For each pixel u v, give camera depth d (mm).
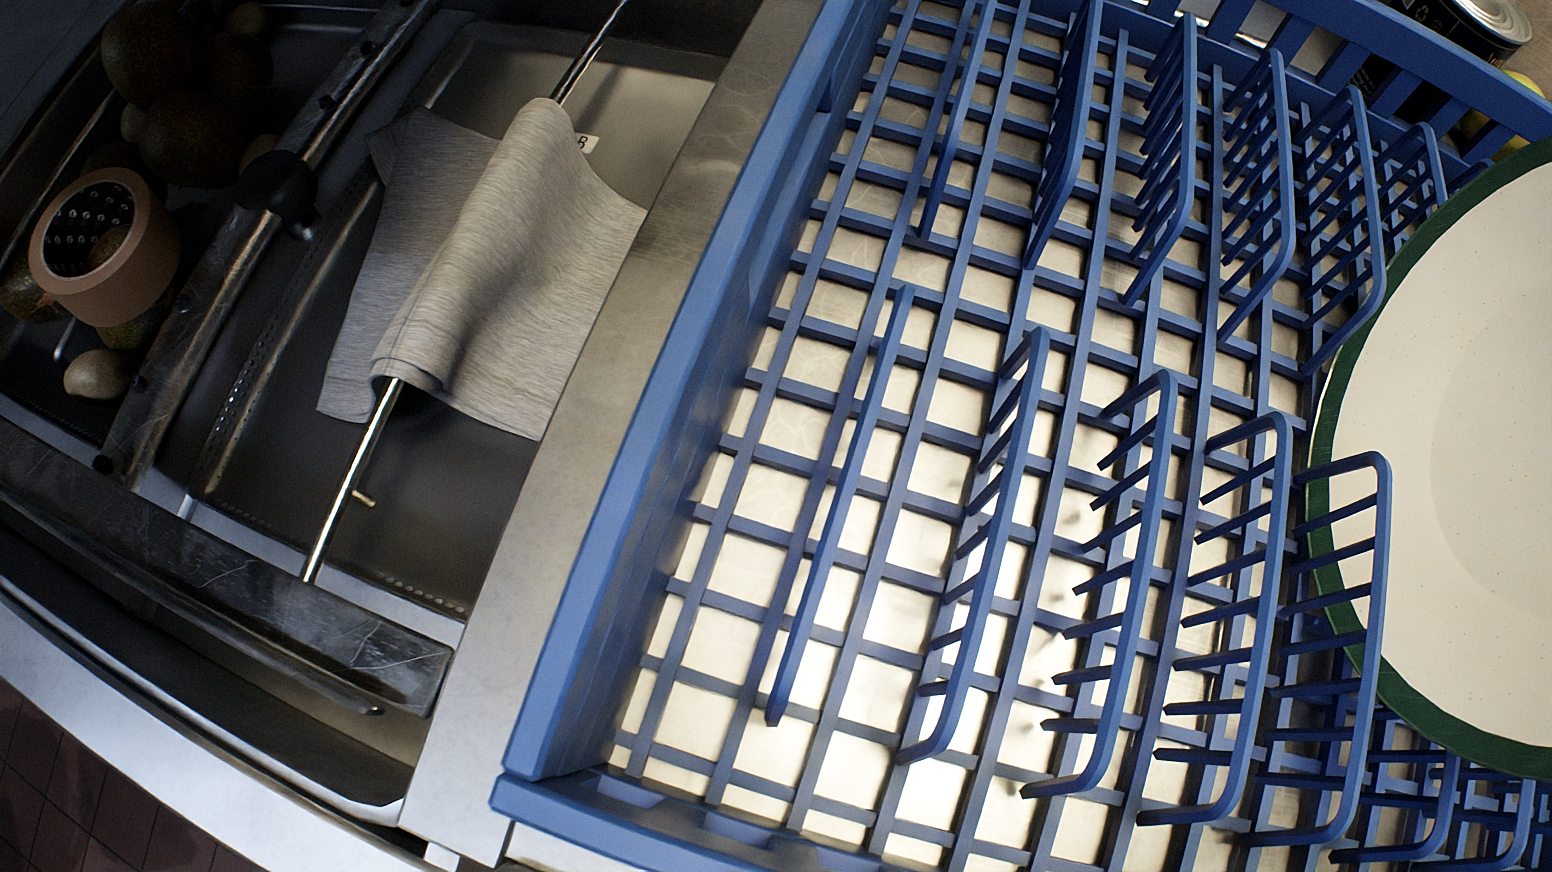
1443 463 262
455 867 282
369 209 487
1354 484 296
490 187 370
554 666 204
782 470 328
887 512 308
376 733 384
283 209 423
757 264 302
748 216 250
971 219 354
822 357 345
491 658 299
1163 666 290
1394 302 298
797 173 317
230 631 288
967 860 279
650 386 230
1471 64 312
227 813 278
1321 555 284
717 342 257
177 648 378
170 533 310
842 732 285
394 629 301
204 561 307
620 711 281
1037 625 306
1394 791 279
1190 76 313
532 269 423
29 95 415
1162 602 313
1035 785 263
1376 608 236
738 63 402
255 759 292
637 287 354
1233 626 296
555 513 319
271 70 499
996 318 342
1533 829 236
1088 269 351
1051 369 346
